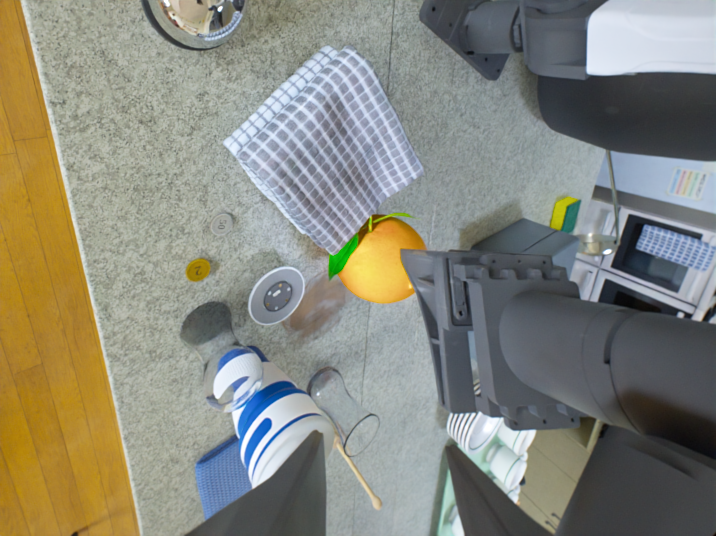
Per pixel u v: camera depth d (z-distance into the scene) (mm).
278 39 332
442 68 459
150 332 350
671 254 2633
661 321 157
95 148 279
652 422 146
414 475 779
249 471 314
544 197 726
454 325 226
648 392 146
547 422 211
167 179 315
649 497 119
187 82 301
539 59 369
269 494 62
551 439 3537
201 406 411
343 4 357
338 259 398
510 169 623
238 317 402
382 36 394
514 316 207
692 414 134
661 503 116
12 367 1172
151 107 292
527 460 3368
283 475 69
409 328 600
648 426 148
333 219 345
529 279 226
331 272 416
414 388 671
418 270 286
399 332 588
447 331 230
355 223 365
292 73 349
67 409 1310
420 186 505
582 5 328
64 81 256
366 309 522
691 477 117
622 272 2942
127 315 332
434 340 244
